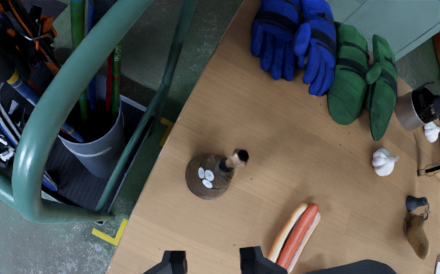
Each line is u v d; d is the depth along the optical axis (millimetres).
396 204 516
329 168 481
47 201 210
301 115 495
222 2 1526
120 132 621
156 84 1248
